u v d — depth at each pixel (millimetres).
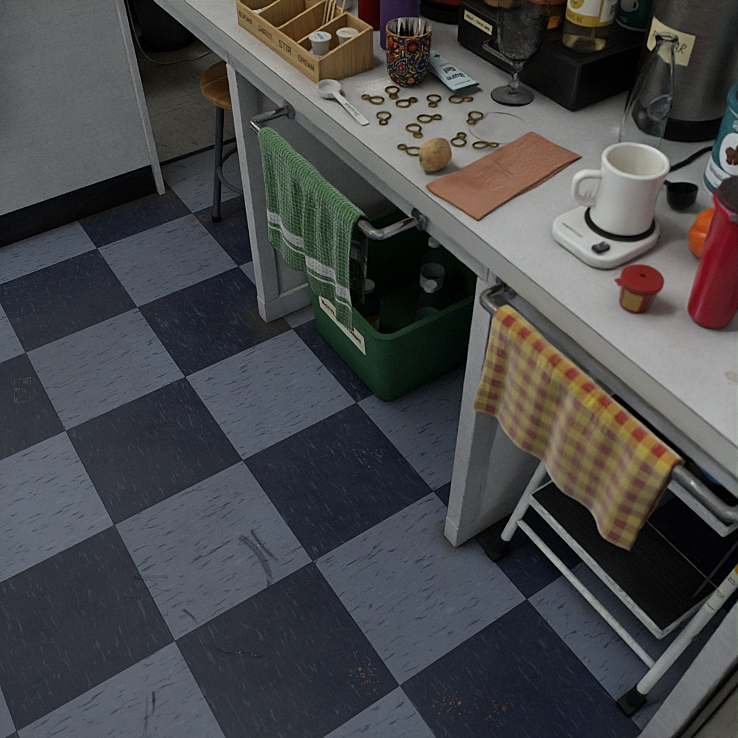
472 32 1410
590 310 970
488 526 1665
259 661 1474
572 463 1028
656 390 898
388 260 2097
